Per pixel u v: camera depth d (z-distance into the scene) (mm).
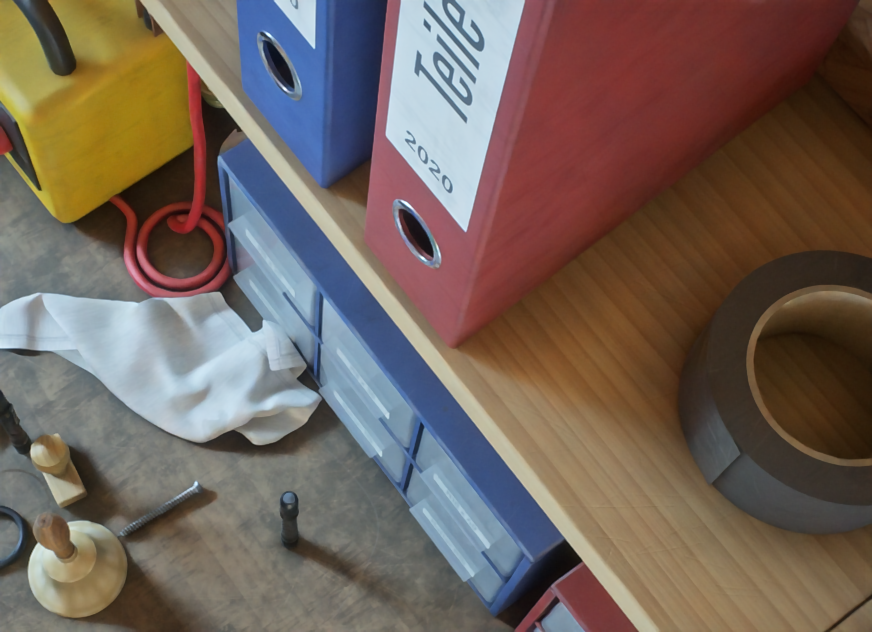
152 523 1193
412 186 553
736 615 592
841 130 684
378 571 1188
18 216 1292
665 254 653
